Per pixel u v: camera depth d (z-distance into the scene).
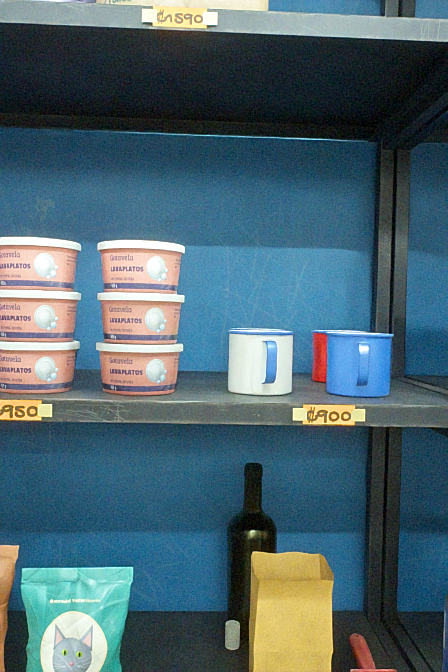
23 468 1.106
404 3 1.067
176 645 0.989
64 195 1.095
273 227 1.113
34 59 0.835
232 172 1.107
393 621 1.088
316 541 1.133
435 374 1.134
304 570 0.833
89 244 1.099
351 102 0.973
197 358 1.114
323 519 1.133
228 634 0.979
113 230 1.101
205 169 1.105
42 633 0.746
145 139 1.099
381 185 1.075
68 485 1.110
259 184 1.110
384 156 1.073
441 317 1.132
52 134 1.091
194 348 1.113
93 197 1.097
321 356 0.932
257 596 0.764
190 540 1.123
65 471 1.109
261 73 0.866
